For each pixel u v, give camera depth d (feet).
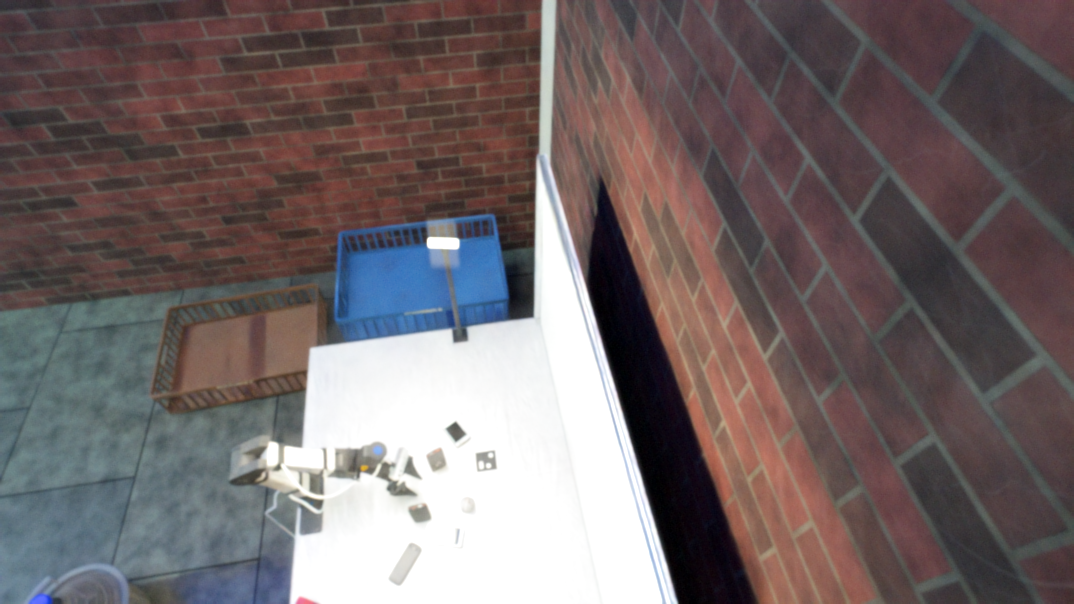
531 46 7.894
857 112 1.978
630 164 4.620
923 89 1.692
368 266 9.379
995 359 1.571
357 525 5.781
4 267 9.553
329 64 7.649
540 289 6.768
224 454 8.701
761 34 2.503
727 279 3.149
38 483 8.449
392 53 7.664
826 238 2.239
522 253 11.154
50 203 8.699
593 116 5.598
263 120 8.152
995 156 1.493
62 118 7.668
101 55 7.104
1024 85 1.394
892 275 1.914
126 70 7.297
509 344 7.089
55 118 7.653
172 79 7.481
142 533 8.008
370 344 7.101
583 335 4.505
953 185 1.632
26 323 10.207
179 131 8.085
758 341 2.891
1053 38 1.314
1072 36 1.274
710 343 3.494
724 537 3.671
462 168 9.403
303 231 9.959
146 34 6.991
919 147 1.734
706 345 3.559
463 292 9.038
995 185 1.504
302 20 7.145
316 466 5.030
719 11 2.846
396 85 8.043
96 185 8.574
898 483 2.015
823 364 2.367
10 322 10.223
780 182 2.507
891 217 1.885
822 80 2.139
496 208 10.246
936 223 1.708
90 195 8.697
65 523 8.097
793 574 2.843
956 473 1.755
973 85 1.529
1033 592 1.547
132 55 7.162
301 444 8.791
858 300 2.100
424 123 8.607
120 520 8.117
